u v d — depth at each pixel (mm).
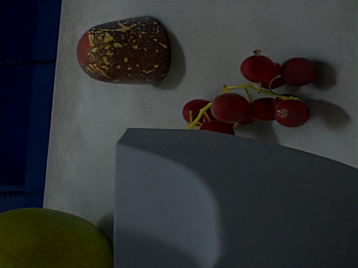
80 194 333
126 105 288
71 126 329
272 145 95
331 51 199
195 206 71
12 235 282
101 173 314
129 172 89
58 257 278
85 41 255
